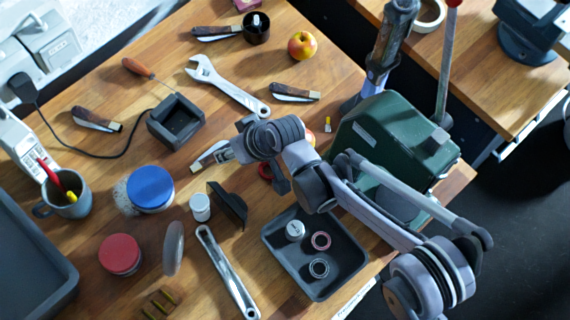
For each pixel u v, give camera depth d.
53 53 1.108
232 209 1.133
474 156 1.501
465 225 0.658
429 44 1.375
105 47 1.423
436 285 0.633
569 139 2.225
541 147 2.244
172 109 1.233
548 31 1.276
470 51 1.375
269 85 1.296
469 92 1.335
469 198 2.152
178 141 1.211
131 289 1.134
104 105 1.270
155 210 1.174
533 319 2.008
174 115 1.253
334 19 1.575
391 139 0.970
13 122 1.032
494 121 1.317
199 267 1.157
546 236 2.117
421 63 1.379
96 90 1.281
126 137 1.246
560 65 1.376
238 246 1.177
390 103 0.987
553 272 2.071
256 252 1.174
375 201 1.180
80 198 1.101
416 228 1.184
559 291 2.048
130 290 1.133
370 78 1.173
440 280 0.636
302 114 1.290
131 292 1.132
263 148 0.985
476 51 1.376
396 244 0.754
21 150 1.053
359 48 1.575
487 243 0.630
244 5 1.361
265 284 1.153
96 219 1.179
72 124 1.249
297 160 0.910
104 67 1.303
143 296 1.131
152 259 1.157
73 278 1.011
